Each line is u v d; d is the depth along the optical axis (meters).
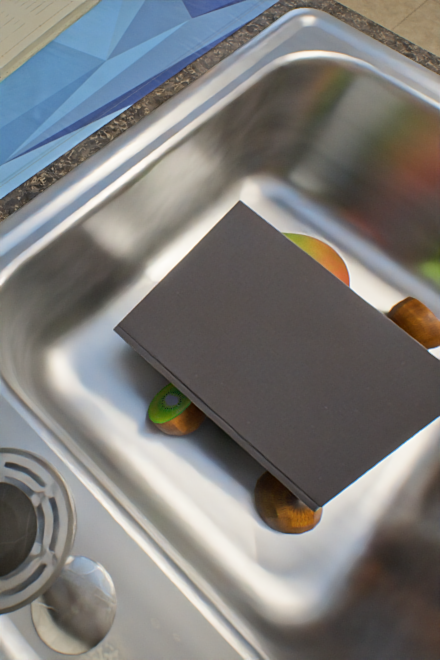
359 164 0.509
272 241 0.375
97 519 0.273
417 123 0.437
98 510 0.275
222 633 0.251
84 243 0.398
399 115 0.444
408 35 1.785
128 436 0.458
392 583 0.379
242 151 0.541
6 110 0.410
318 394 0.374
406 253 0.533
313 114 0.504
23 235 0.354
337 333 0.367
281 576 0.410
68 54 0.441
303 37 0.454
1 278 0.339
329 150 0.525
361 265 0.543
